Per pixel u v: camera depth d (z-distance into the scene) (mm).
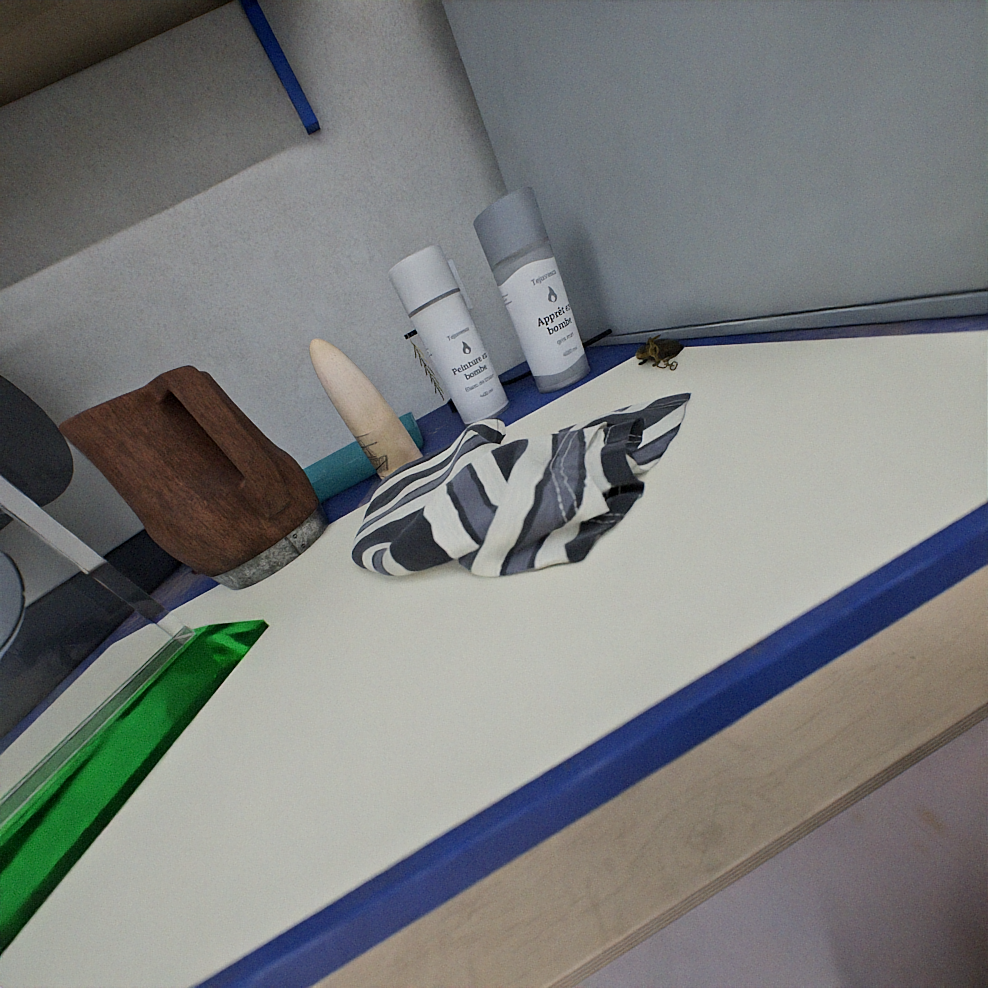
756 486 151
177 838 132
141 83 466
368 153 547
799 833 150
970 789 581
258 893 104
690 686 100
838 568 108
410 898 93
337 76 509
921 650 174
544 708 112
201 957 97
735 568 123
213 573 309
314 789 124
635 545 154
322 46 495
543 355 403
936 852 547
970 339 169
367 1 491
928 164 173
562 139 379
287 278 577
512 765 102
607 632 125
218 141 503
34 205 480
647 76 269
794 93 202
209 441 284
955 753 618
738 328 307
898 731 155
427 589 195
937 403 145
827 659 104
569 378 412
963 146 161
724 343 310
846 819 611
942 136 165
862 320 227
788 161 220
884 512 117
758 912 573
